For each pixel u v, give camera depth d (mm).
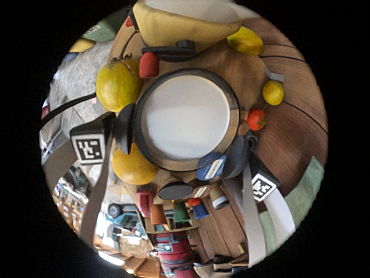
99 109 491
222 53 107
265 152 194
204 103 66
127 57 60
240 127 132
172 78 50
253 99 173
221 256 143
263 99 180
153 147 74
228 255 117
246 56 110
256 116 157
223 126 81
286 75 82
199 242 392
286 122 125
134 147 126
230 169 78
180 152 85
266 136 194
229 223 246
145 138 68
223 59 114
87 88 433
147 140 70
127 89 68
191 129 75
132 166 110
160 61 101
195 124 73
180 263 140
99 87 50
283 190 103
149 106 57
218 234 271
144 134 66
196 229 493
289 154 114
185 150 85
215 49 101
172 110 63
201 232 419
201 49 66
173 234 365
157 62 51
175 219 280
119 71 51
